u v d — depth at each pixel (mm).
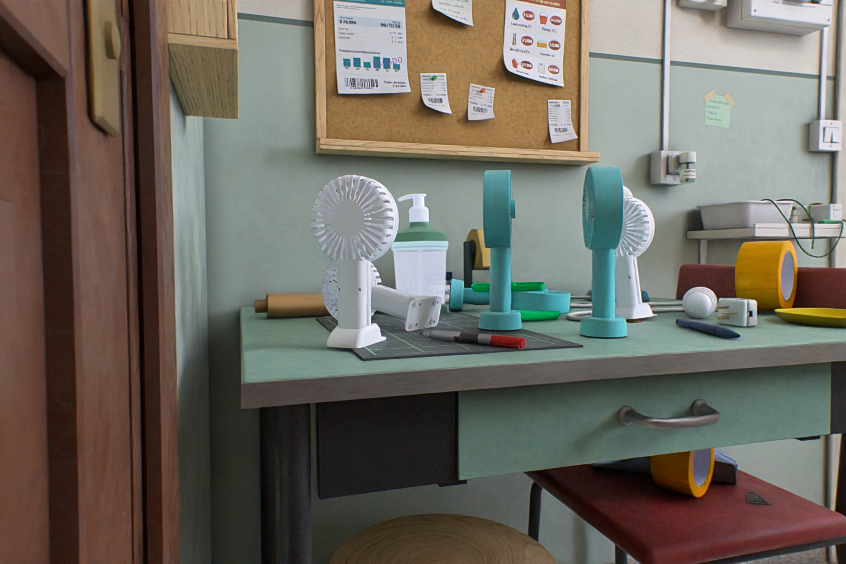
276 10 1140
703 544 807
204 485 956
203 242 1032
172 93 580
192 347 755
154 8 344
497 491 1321
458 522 871
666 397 640
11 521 173
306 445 526
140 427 347
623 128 1385
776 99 1518
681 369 603
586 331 699
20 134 205
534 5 1294
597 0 1351
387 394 510
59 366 227
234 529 1152
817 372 704
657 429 638
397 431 553
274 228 1153
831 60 1567
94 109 247
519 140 1297
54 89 223
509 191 705
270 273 1154
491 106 1272
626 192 1182
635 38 1385
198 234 907
